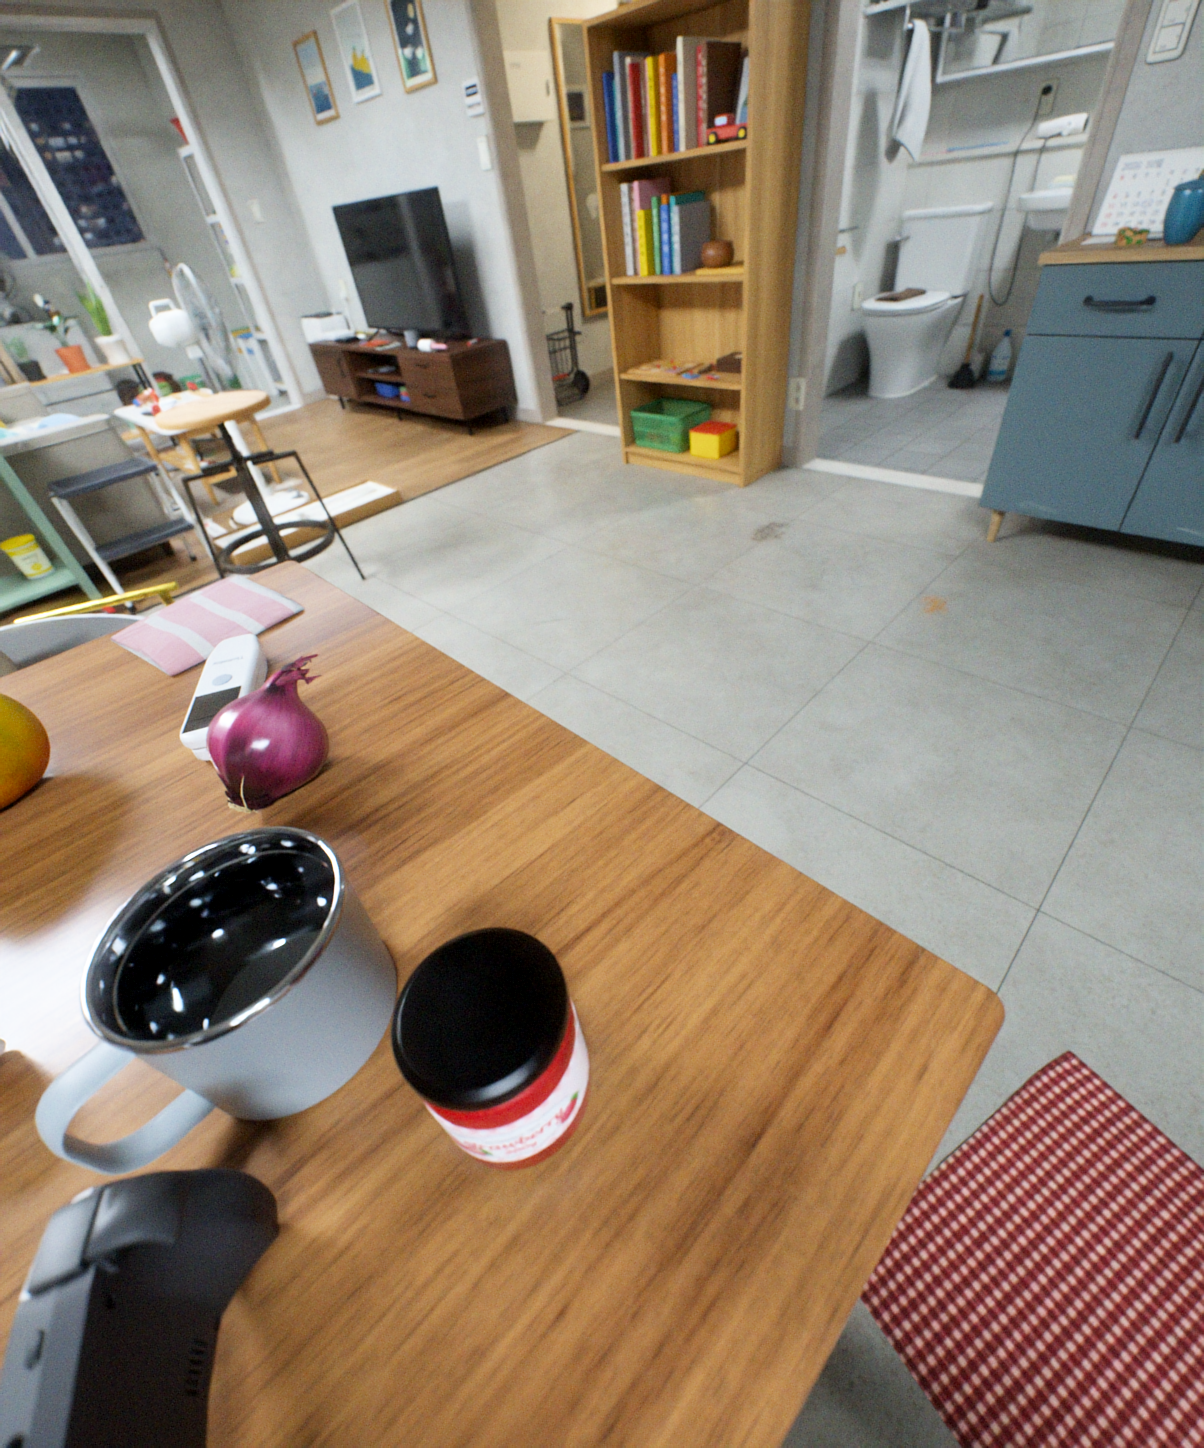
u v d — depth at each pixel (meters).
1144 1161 0.817
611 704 1.667
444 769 0.452
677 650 1.824
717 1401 0.205
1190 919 1.055
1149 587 1.804
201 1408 0.193
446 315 3.592
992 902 1.118
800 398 2.642
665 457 2.905
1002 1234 0.778
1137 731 1.389
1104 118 1.681
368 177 3.753
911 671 1.634
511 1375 0.215
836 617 1.864
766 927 0.331
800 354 2.553
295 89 3.789
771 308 2.384
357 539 2.739
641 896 0.353
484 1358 0.218
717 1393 0.206
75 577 2.271
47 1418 0.152
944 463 2.664
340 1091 0.291
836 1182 0.245
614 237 2.560
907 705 1.536
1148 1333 0.701
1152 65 1.585
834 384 3.628
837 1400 0.691
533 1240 0.242
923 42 2.674
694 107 2.165
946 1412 0.674
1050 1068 0.909
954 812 1.277
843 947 0.318
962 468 2.602
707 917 0.339
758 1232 0.236
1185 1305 0.714
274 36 3.676
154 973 0.287
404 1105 0.284
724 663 1.751
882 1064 0.275
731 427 2.769
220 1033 0.229
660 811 0.399
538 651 1.901
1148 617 1.698
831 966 0.311
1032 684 1.544
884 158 3.147
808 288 2.403
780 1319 0.218
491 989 0.235
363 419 4.416
